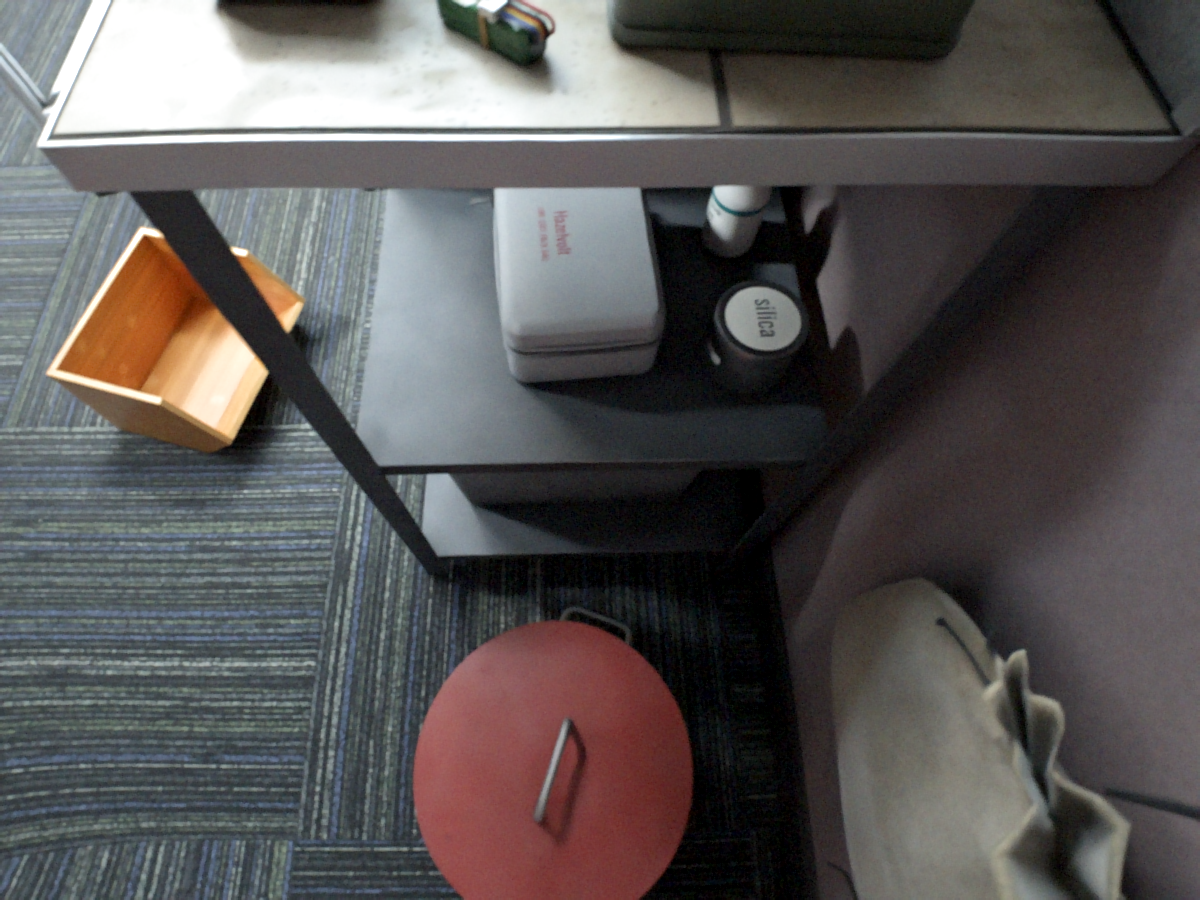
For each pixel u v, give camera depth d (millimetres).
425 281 801
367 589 1098
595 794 746
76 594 1086
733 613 1089
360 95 329
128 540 1127
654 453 707
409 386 738
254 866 926
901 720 498
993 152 332
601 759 762
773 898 919
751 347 674
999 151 331
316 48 343
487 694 795
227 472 1183
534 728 774
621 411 728
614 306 654
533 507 1059
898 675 512
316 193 1466
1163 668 352
